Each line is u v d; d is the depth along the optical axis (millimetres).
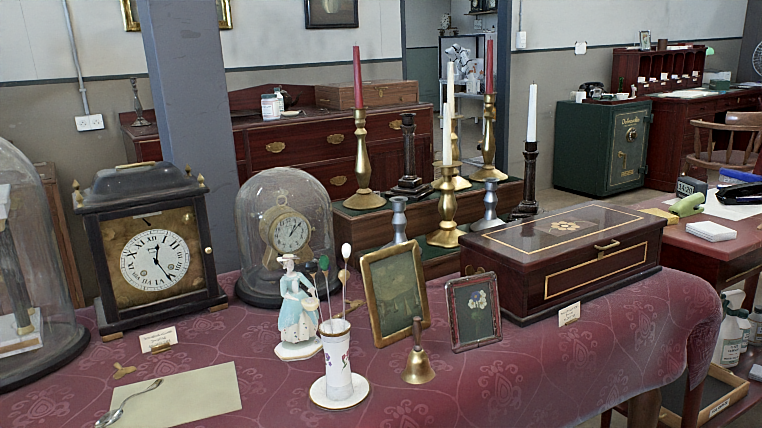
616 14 4605
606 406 1006
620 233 1066
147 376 894
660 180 4458
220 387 852
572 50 4434
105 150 2831
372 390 824
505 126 4251
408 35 9295
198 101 1254
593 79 4650
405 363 895
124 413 801
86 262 2913
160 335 963
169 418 785
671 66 4676
